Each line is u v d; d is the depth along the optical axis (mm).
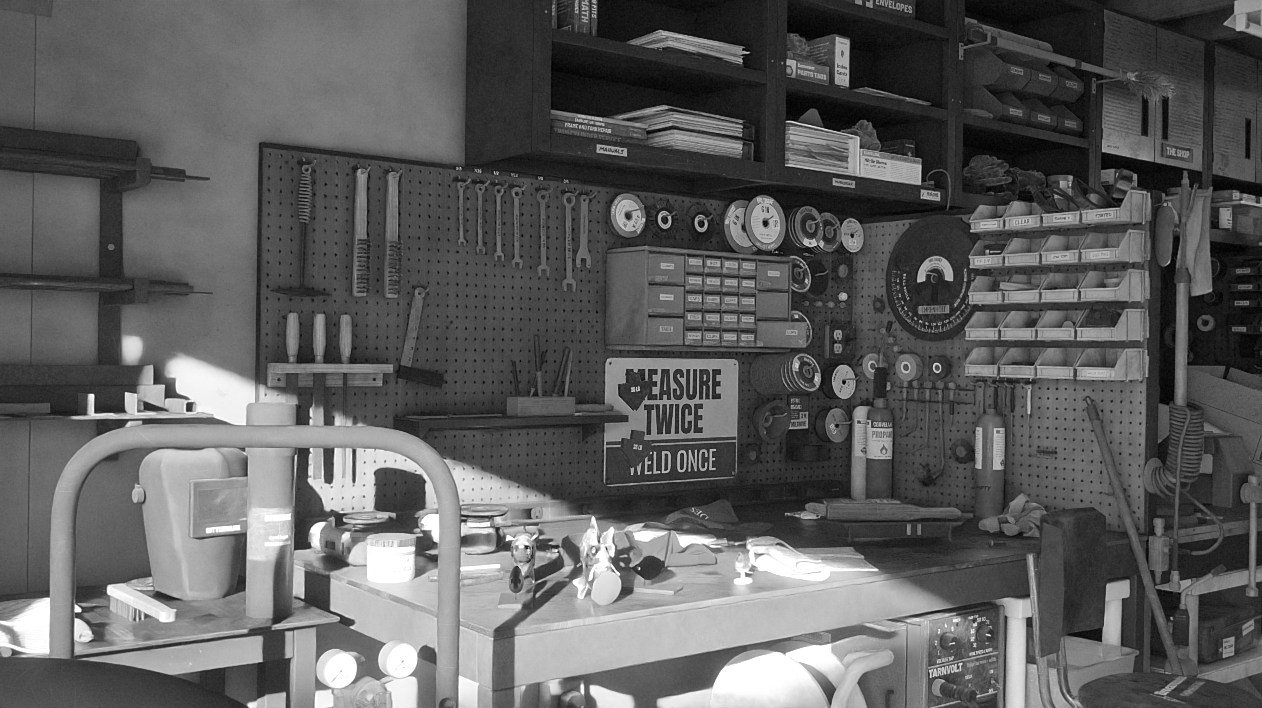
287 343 2582
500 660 1846
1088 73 3922
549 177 3030
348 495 2715
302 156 2641
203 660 2035
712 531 2796
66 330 2375
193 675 2532
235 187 2573
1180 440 2861
